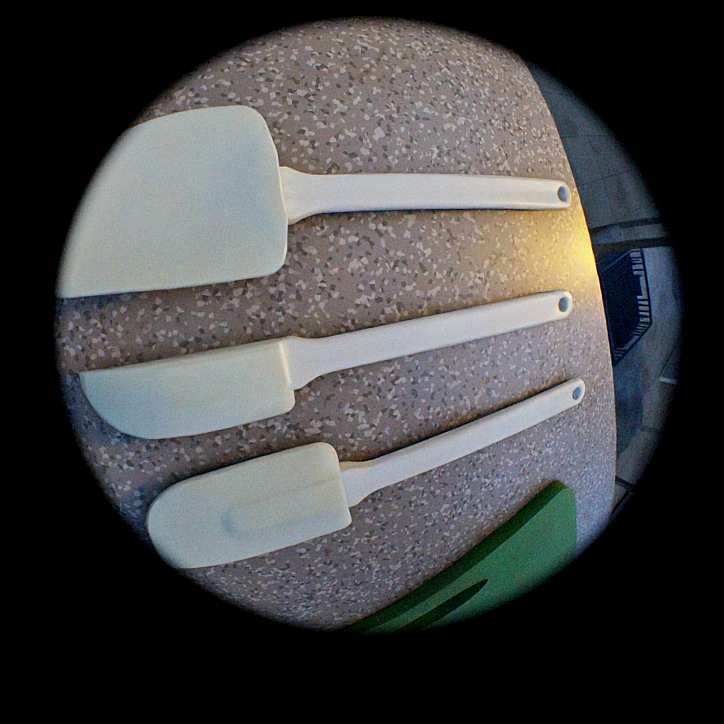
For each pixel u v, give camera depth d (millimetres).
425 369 135
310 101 105
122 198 76
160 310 95
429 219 128
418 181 114
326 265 114
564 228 160
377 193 108
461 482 150
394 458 124
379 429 129
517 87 140
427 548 147
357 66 110
